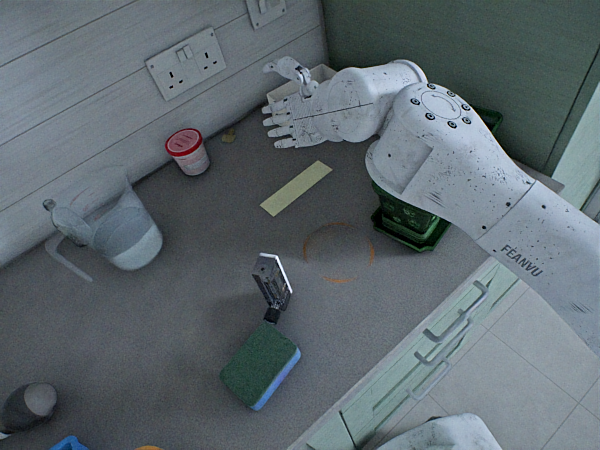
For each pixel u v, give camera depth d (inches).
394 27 28.06
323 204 26.20
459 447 33.43
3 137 23.54
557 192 23.38
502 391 48.35
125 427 19.47
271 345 19.45
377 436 47.91
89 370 21.80
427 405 49.00
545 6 19.16
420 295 20.93
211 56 28.78
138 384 20.76
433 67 27.41
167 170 31.55
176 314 23.03
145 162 30.81
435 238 22.77
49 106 24.18
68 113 25.13
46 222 28.43
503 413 46.86
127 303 24.17
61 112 24.82
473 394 48.77
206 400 19.58
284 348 19.23
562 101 21.40
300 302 22.01
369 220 24.67
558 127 22.52
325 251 23.83
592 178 39.79
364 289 21.77
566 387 47.25
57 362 22.49
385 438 47.61
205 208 28.05
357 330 20.39
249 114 34.25
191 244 26.19
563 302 12.58
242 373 18.84
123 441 19.06
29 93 23.08
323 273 22.90
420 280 21.47
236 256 24.86
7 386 22.11
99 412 20.19
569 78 20.34
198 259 25.28
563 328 51.55
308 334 20.75
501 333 52.70
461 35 24.04
